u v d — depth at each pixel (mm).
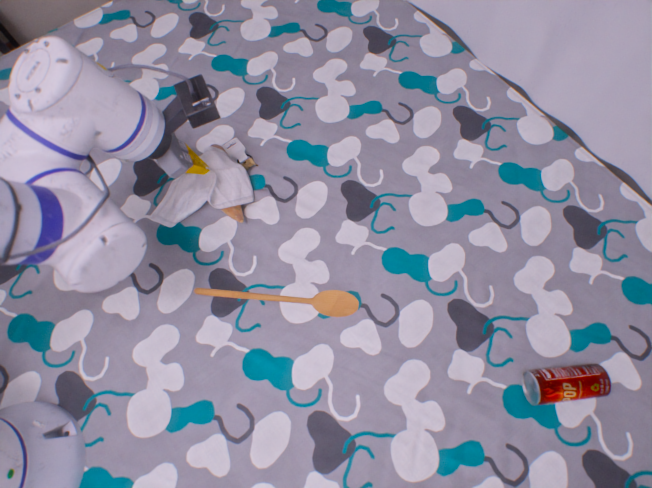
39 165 484
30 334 739
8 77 975
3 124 487
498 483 636
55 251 434
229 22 1027
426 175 847
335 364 709
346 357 714
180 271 779
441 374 699
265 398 691
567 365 700
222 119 912
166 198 837
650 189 808
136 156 604
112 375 710
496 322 731
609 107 780
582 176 839
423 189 835
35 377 710
